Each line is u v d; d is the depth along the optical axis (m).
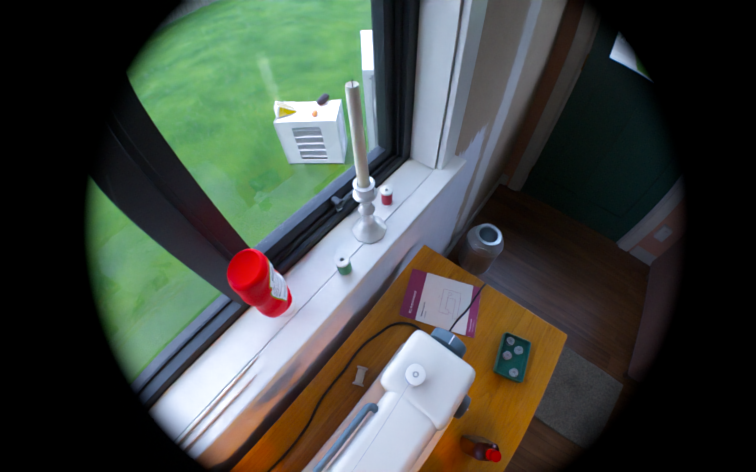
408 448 0.328
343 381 0.632
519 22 0.611
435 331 0.453
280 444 0.548
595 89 1.212
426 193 0.608
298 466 0.522
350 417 0.518
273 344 0.422
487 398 0.601
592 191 1.576
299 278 0.491
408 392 0.370
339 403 0.603
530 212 1.848
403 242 0.764
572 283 1.529
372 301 0.821
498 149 1.268
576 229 1.756
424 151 0.633
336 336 0.709
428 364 0.392
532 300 1.480
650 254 1.523
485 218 1.824
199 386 0.380
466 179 1.017
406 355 0.401
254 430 0.578
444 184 0.623
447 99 0.506
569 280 1.541
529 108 1.460
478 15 0.395
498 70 0.666
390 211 0.579
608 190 1.505
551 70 1.290
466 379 0.378
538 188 1.837
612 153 1.350
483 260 1.438
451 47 0.424
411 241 0.830
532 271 1.585
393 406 0.360
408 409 0.357
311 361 0.650
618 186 1.445
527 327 0.696
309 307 0.459
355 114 0.326
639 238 1.515
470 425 0.569
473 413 0.583
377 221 0.534
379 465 0.316
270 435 0.558
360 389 0.621
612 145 1.324
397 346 0.679
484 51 0.529
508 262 1.625
